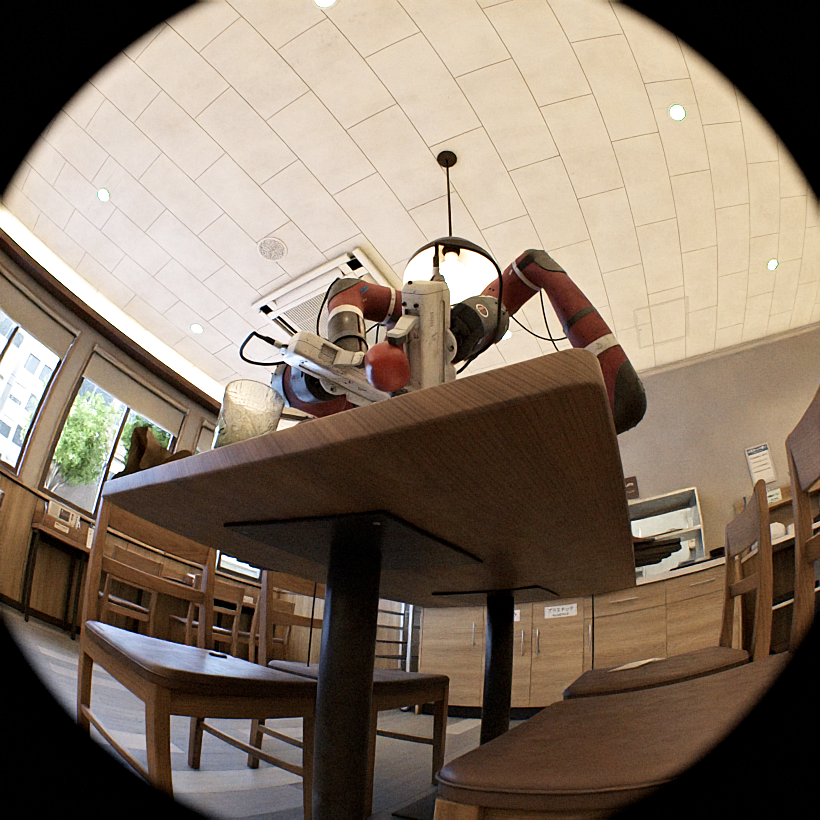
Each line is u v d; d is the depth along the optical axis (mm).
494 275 1308
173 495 464
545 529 470
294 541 564
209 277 2557
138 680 451
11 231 1848
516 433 275
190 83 1344
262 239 2298
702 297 2364
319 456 323
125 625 2367
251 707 559
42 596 1794
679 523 4493
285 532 523
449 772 224
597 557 628
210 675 513
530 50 1242
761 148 1259
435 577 782
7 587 1532
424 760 1181
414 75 1430
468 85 1458
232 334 3072
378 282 2557
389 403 296
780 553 1804
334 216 2172
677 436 2730
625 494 375
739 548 790
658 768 146
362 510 431
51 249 2128
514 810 182
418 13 1130
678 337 2748
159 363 3230
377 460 322
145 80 1245
